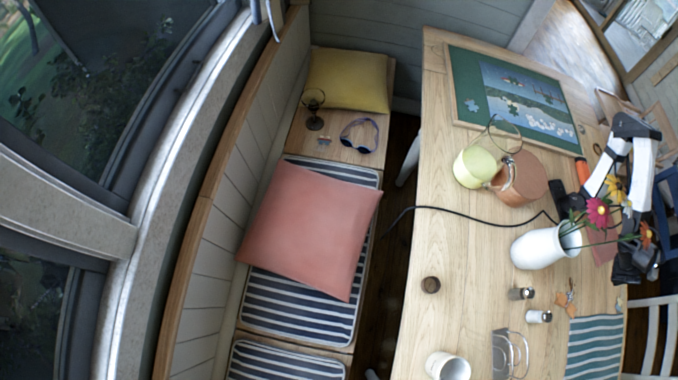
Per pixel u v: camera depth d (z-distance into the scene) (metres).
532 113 0.848
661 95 1.587
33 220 0.219
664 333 1.120
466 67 0.915
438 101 0.851
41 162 0.249
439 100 0.853
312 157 1.105
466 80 0.887
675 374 0.924
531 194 0.649
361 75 1.127
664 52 1.401
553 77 0.936
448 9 1.007
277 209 0.851
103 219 0.360
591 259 0.659
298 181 0.894
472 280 0.643
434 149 0.780
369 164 1.093
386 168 1.604
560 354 0.555
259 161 0.998
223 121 0.742
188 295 0.611
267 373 0.759
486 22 1.004
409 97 1.629
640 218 0.397
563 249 0.525
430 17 1.074
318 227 0.824
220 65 0.622
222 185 0.728
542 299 0.619
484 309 0.615
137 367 0.428
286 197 0.864
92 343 0.361
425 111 0.832
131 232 0.438
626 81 2.143
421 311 0.615
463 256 0.666
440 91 0.869
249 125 0.834
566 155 0.794
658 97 1.639
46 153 0.256
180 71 0.544
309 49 1.341
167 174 0.509
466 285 0.639
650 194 0.387
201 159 0.667
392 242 1.445
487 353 0.572
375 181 1.020
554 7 2.762
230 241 0.852
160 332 0.515
